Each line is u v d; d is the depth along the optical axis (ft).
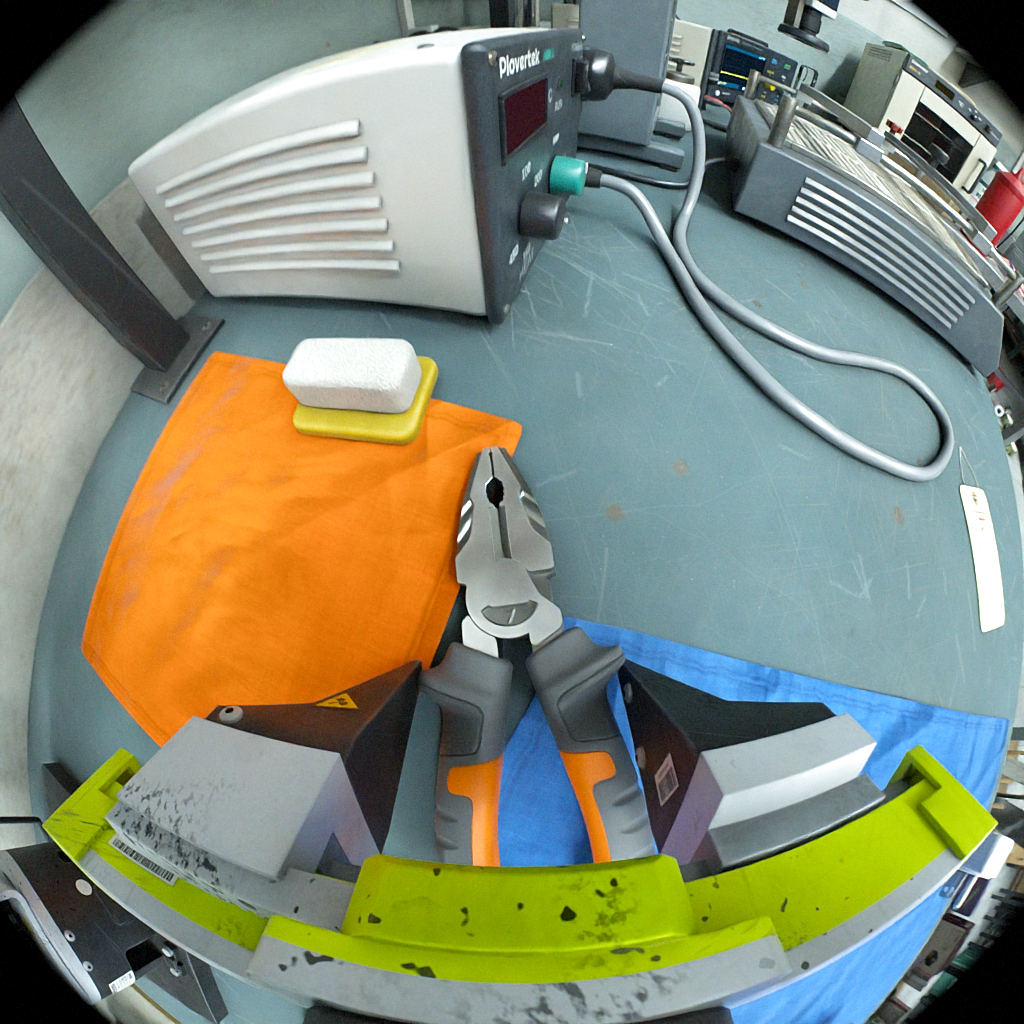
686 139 0.912
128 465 0.522
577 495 0.471
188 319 0.626
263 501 0.480
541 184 0.457
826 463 0.476
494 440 0.494
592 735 0.313
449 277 0.467
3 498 0.312
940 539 0.423
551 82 0.315
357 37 0.580
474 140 0.267
